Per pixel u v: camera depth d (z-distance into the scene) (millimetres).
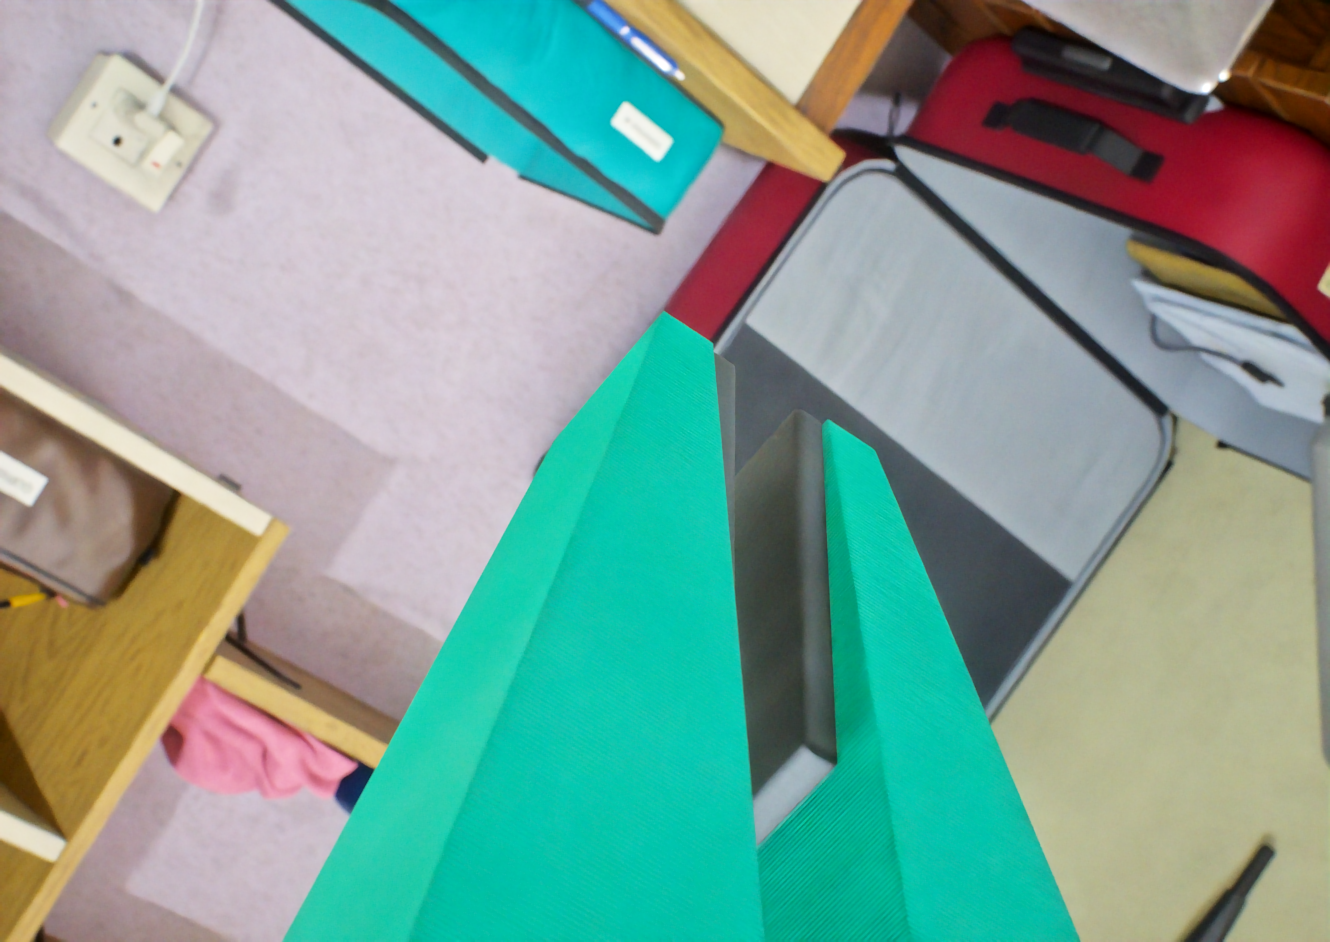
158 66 2259
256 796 2554
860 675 142
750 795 123
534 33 1849
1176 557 3018
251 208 2353
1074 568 2945
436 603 2610
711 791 121
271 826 2576
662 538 138
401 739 136
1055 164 2388
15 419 2049
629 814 115
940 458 2766
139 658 2157
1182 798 2887
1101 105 2385
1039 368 2794
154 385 2351
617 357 2648
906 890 126
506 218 2517
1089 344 2815
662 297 2658
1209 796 2869
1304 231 2271
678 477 145
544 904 106
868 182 2568
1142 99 2341
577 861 110
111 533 2125
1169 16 1259
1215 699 2914
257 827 2566
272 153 2349
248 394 2411
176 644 2137
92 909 2484
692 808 119
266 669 2279
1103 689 3002
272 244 2377
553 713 118
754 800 139
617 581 131
